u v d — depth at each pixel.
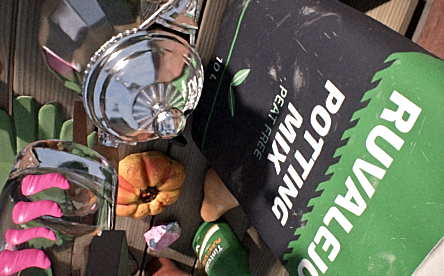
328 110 0.344
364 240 0.309
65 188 0.115
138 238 0.647
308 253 0.364
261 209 0.425
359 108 0.317
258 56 0.428
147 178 0.543
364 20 0.361
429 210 0.263
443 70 0.287
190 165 0.608
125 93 0.247
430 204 0.263
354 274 0.317
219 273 0.637
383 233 0.296
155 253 0.686
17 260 0.095
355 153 0.319
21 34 0.398
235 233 0.684
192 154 0.598
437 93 0.267
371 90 0.309
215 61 0.501
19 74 0.420
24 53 0.410
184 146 0.532
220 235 0.657
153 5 0.271
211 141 0.510
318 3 0.379
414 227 0.273
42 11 0.313
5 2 0.371
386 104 0.297
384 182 0.297
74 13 0.289
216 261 0.642
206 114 0.518
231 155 0.471
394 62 0.297
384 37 0.325
